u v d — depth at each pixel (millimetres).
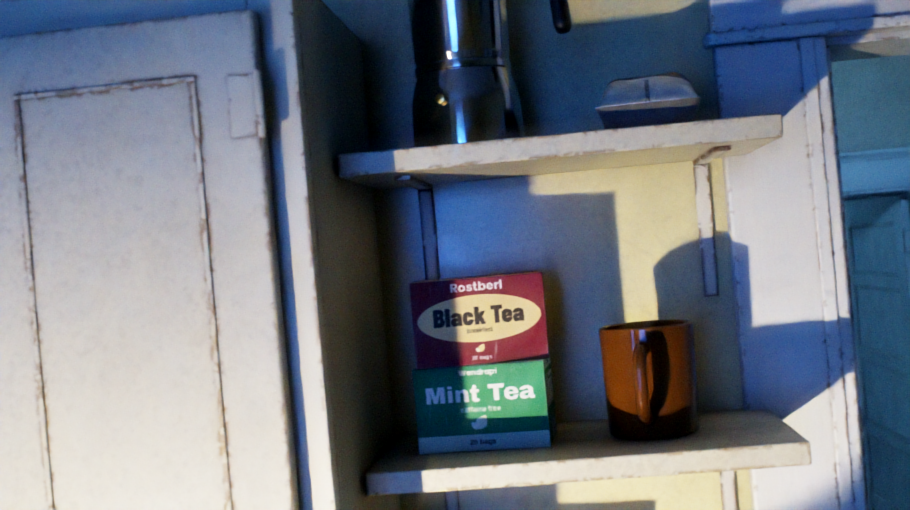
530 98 1127
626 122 957
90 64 832
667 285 1115
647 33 1117
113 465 830
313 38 906
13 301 836
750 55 1089
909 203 5025
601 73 1121
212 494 824
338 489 852
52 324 834
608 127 967
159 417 827
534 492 1126
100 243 831
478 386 994
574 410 1123
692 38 1114
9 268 837
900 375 4987
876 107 4655
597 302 1121
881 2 1079
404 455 1007
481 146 928
